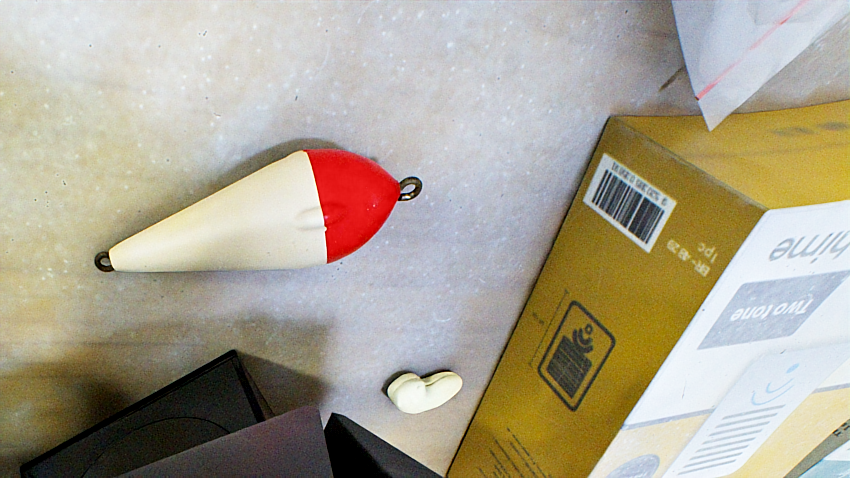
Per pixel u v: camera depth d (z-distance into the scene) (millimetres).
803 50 183
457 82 156
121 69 132
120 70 132
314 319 196
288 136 153
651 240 170
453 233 189
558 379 211
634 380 182
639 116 178
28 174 141
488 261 201
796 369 198
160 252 151
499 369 238
